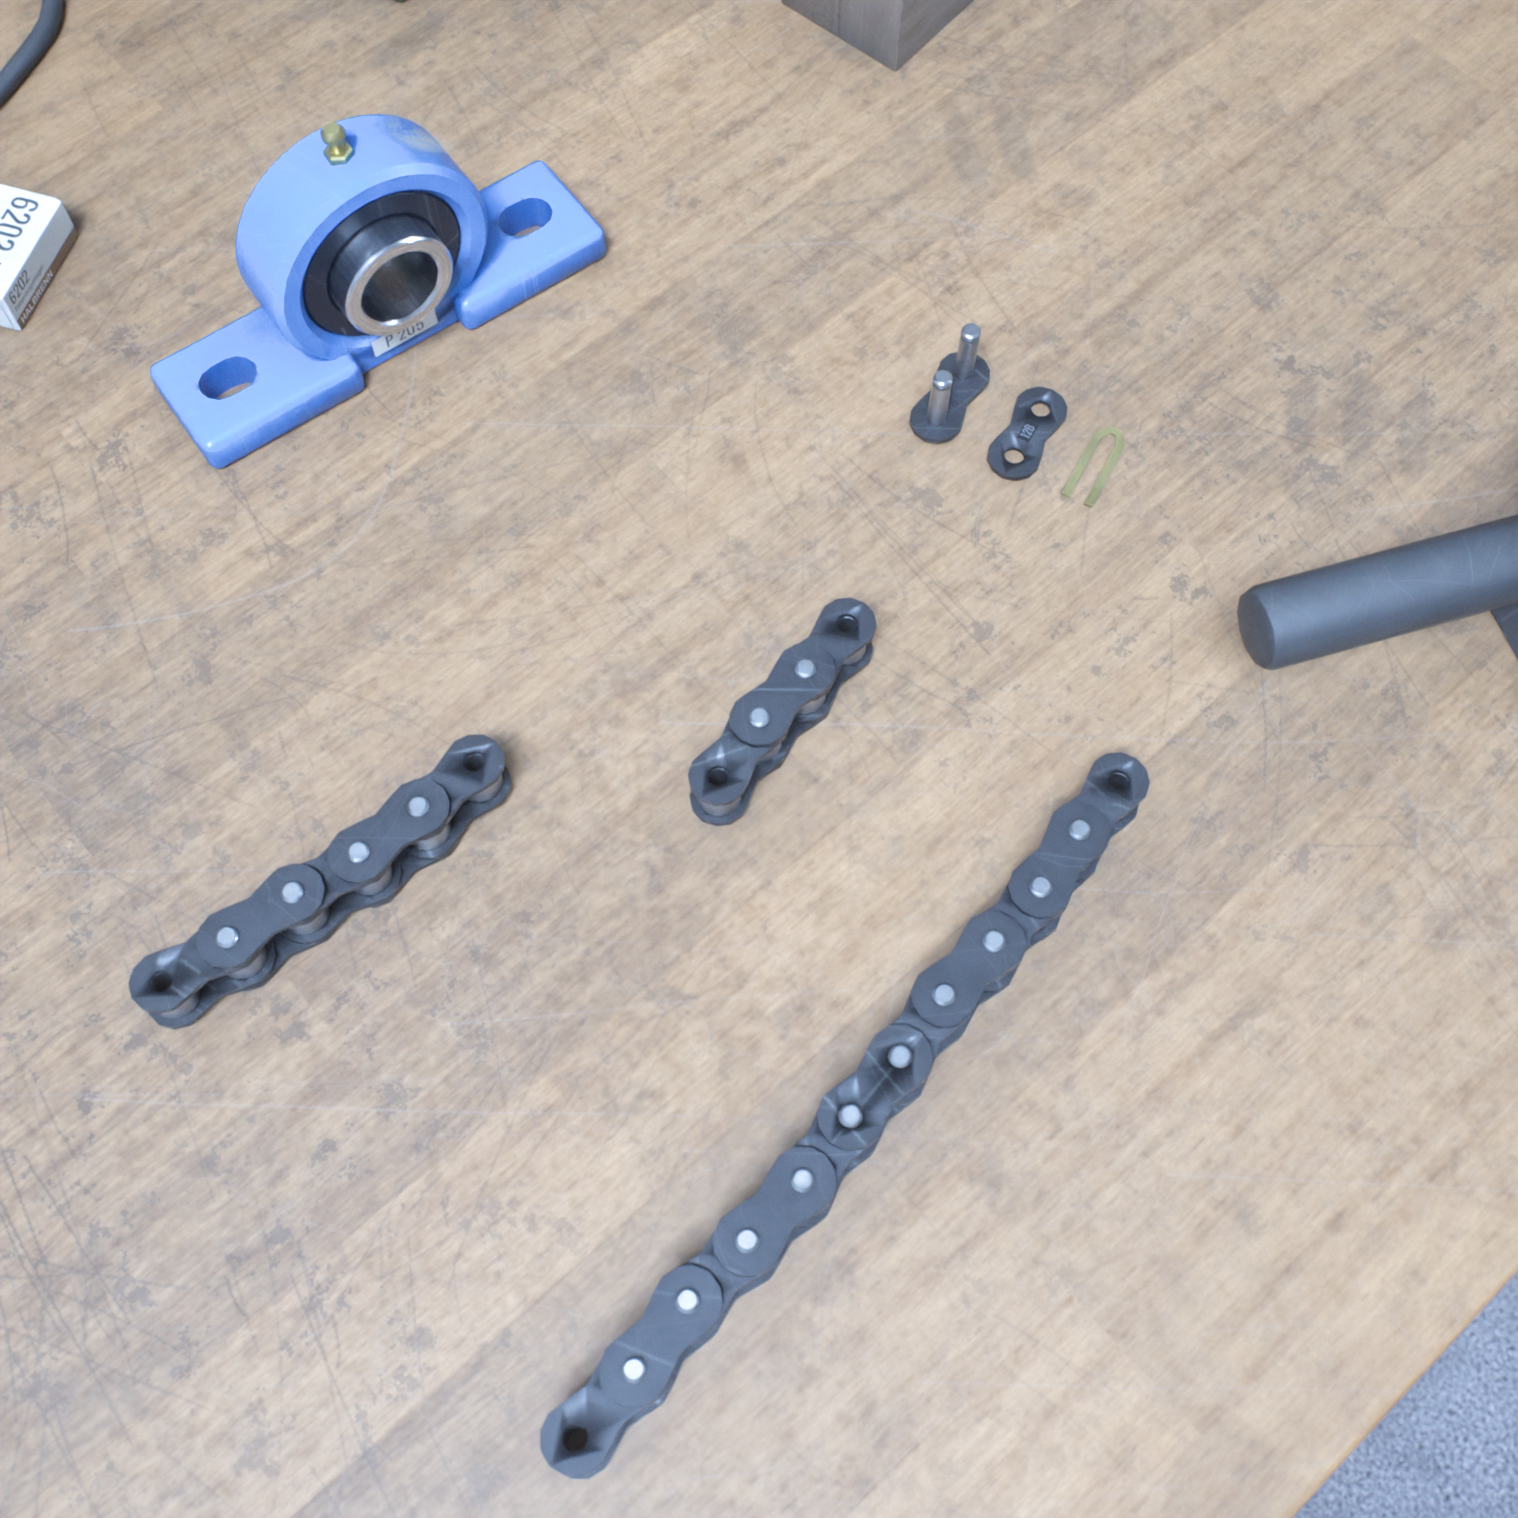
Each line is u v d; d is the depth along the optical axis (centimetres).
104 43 59.3
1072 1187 43.0
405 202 49.1
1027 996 45.1
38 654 49.4
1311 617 42.9
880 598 50.0
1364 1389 41.0
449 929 45.9
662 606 50.0
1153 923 45.9
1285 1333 41.6
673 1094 44.0
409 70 58.7
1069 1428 40.7
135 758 48.0
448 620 49.8
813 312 54.3
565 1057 44.5
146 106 58.1
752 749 46.0
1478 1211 42.7
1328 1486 123.1
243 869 46.7
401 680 49.0
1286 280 54.8
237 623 49.8
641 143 57.3
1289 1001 45.0
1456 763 47.8
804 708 47.6
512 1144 43.5
